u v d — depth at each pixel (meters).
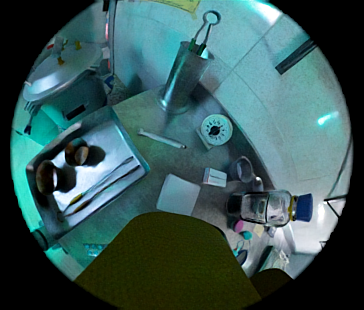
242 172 0.315
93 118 0.177
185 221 0.108
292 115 0.165
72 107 0.242
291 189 0.251
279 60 0.118
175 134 0.274
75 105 0.248
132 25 0.262
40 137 0.465
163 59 0.325
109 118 0.215
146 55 0.358
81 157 0.170
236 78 0.220
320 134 0.120
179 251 0.059
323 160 0.129
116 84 0.637
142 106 0.264
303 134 0.161
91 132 0.195
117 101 0.606
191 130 0.296
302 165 0.192
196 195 0.225
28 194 0.351
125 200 0.188
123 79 0.645
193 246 0.066
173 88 0.227
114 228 0.159
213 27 0.154
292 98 0.145
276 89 0.164
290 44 0.076
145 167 0.210
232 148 0.336
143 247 0.055
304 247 0.239
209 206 0.248
